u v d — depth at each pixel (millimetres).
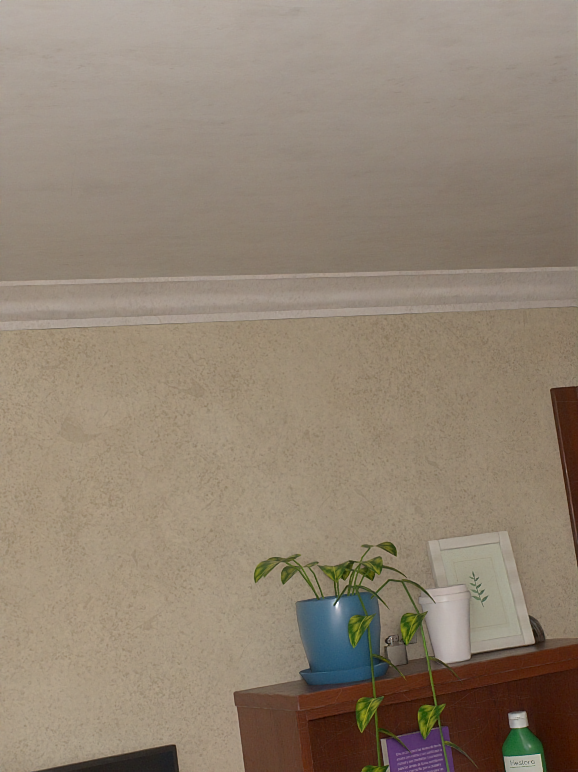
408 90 1572
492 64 1522
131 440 2375
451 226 2291
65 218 1923
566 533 2757
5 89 1403
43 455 2301
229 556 2421
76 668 2266
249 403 2489
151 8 1251
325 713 2210
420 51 1452
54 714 2237
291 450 2511
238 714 2375
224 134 1643
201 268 2358
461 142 1808
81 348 2362
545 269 2769
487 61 1510
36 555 2267
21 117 1492
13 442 2282
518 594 2535
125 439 2371
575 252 2655
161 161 1717
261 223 2099
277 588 2452
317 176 1879
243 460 2464
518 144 1854
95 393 2360
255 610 2426
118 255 2184
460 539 2544
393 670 2379
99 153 1652
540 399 2783
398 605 2557
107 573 2316
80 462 2328
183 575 2377
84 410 2346
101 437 2352
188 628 2365
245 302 2497
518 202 2185
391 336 2649
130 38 1314
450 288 2695
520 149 1880
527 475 2738
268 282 2494
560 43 1484
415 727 2521
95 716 2267
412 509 2605
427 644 2571
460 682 2332
